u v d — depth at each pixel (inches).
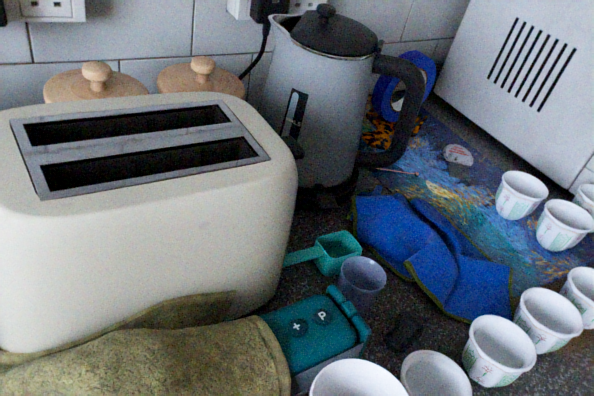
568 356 24.26
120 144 17.12
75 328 16.79
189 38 29.43
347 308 20.16
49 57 26.33
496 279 26.67
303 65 24.36
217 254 18.02
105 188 15.42
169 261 16.98
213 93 20.88
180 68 25.93
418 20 37.86
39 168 15.51
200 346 16.43
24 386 14.68
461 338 23.74
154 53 28.93
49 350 16.97
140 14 27.23
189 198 16.02
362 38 24.98
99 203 14.96
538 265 28.63
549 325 24.31
